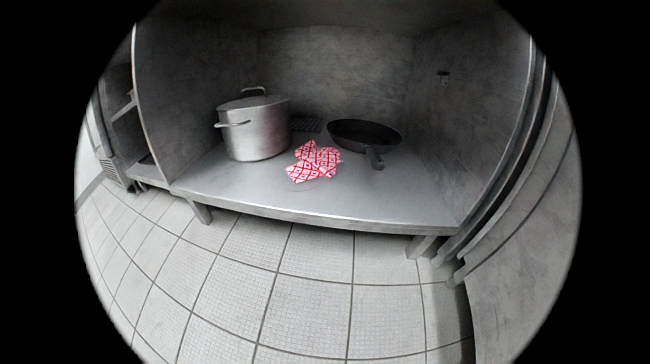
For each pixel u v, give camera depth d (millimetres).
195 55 274
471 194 255
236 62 479
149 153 509
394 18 317
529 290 71
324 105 755
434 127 420
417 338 249
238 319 272
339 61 605
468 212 258
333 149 514
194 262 362
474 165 250
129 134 383
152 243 357
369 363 213
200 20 205
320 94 720
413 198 354
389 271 411
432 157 434
